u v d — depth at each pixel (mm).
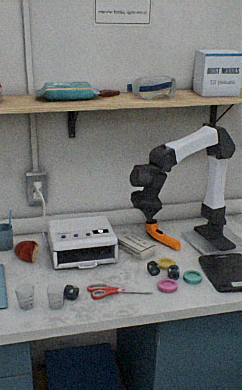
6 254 1731
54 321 1377
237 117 1912
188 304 1459
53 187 1848
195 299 1484
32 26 1599
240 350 1610
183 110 1846
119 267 1655
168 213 1991
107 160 1856
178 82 1796
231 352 1603
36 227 1876
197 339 1543
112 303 1461
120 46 1693
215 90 1664
